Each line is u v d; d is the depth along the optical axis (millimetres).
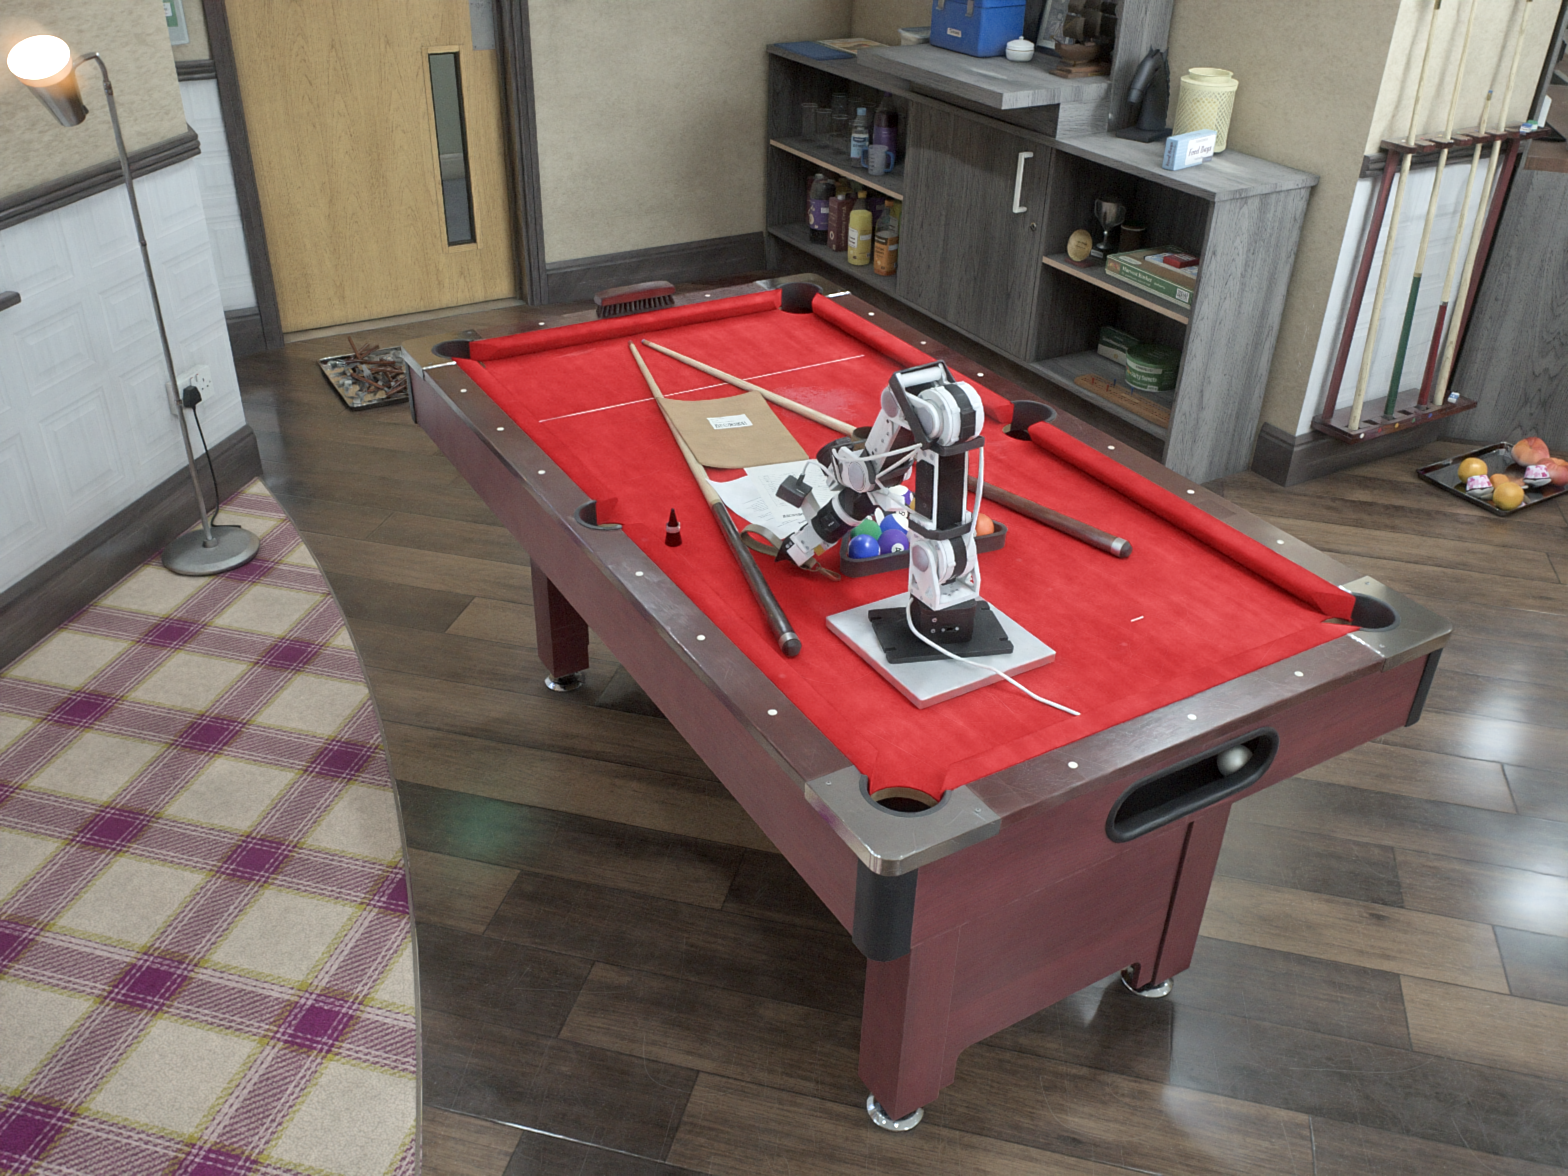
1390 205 3745
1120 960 2215
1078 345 4460
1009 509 2276
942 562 1808
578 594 2164
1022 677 1853
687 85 5178
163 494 3563
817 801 1574
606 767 2858
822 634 1932
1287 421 4031
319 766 2825
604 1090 2162
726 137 5366
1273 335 3938
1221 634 1960
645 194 5299
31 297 3040
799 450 2441
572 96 4965
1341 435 3942
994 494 2284
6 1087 2127
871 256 5302
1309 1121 2145
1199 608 2020
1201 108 3836
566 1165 2044
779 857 2636
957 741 1727
